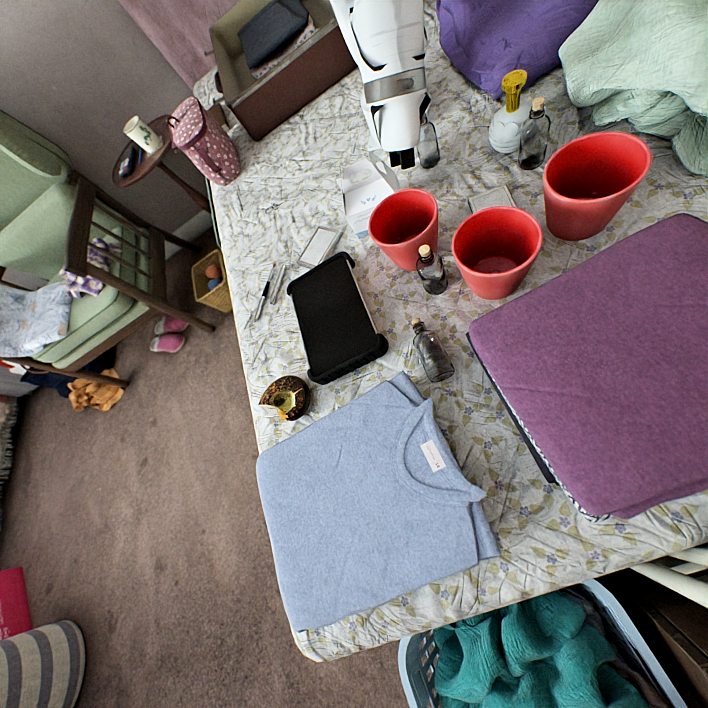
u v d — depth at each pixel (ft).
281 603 3.137
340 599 1.133
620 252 1.109
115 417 5.287
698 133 1.299
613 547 1.039
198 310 5.399
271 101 2.680
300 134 2.687
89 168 4.761
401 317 1.653
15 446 6.268
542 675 1.707
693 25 1.087
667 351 0.954
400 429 1.286
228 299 4.797
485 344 1.171
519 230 1.325
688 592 0.995
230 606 3.338
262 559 3.377
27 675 3.368
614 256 1.111
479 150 1.842
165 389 5.017
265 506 1.392
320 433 1.402
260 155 2.831
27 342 3.928
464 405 1.373
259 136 2.878
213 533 3.734
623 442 0.899
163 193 5.420
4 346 3.847
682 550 1.096
